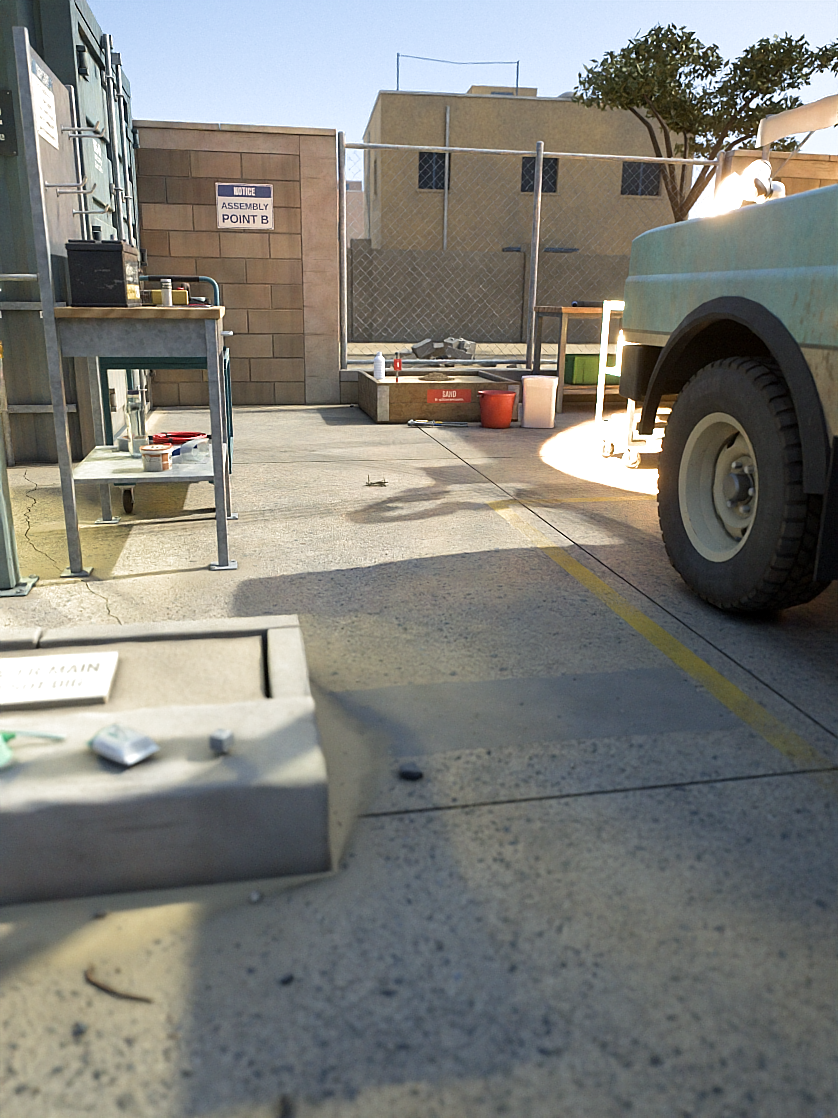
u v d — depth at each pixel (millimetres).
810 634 2424
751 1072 1038
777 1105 995
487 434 5953
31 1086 1006
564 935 1261
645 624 2482
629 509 3858
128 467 3001
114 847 1305
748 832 1512
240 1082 1016
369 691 2037
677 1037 1087
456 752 1768
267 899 1328
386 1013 1118
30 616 2481
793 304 2136
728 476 2579
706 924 1286
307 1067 1037
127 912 1292
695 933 1267
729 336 2913
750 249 2326
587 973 1189
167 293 2909
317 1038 1079
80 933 1248
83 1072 1026
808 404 2080
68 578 2818
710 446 2697
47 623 2430
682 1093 1009
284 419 6552
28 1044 1063
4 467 2632
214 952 1218
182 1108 982
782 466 2226
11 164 4325
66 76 4238
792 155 7481
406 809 1568
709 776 1690
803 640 2380
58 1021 1098
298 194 6942
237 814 1328
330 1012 1118
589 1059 1053
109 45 5061
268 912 1300
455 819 1540
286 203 6944
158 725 1489
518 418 6782
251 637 1979
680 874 1398
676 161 7511
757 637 2398
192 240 6891
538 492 4175
